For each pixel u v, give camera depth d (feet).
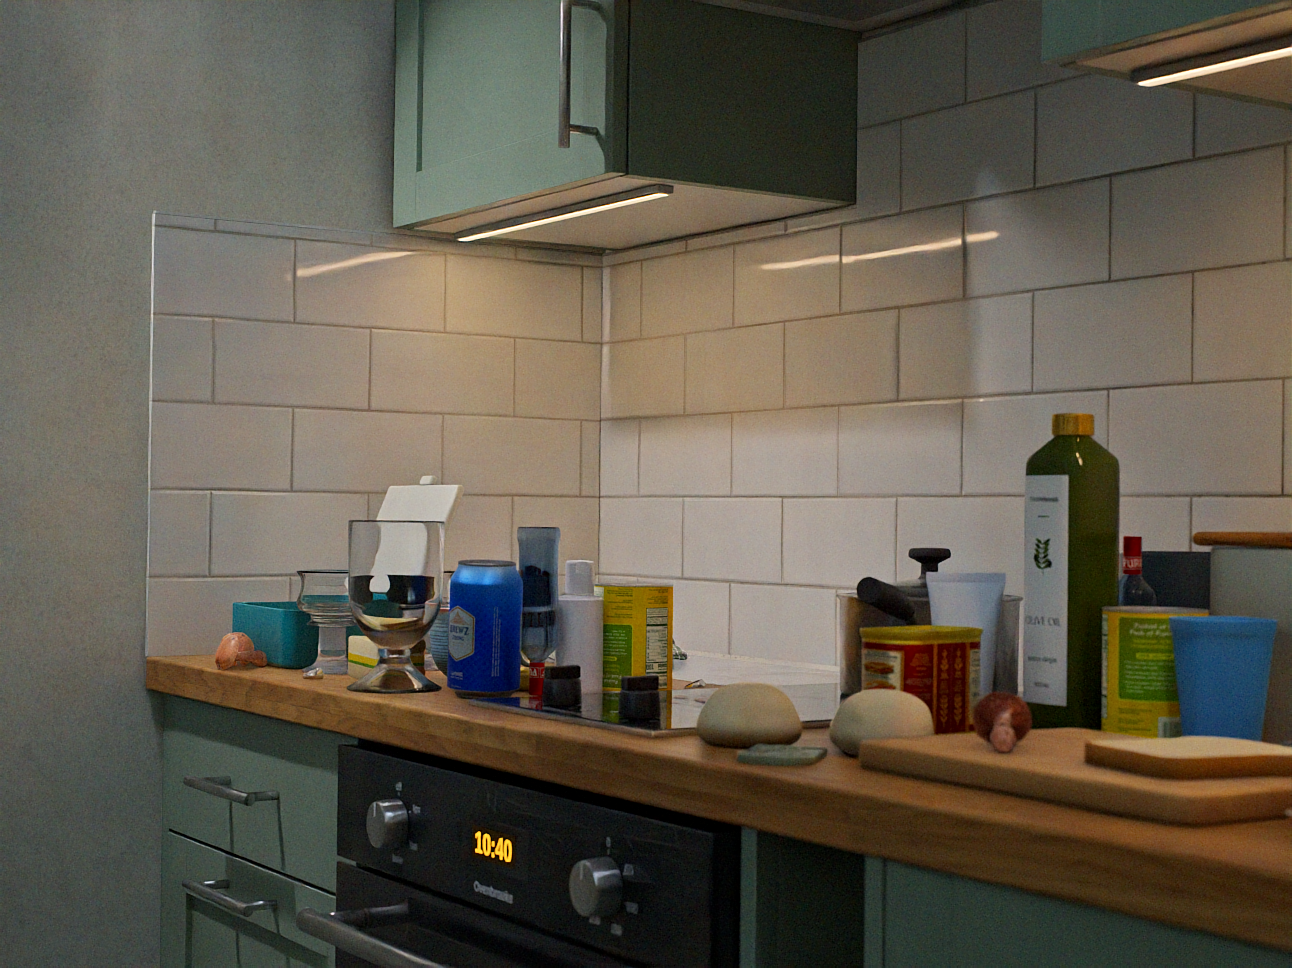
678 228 7.873
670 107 6.747
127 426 7.483
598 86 6.702
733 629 7.752
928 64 6.865
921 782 4.168
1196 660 4.505
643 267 8.333
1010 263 6.511
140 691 7.503
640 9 6.684
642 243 8.318
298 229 7.832
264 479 7.748
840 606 6.042
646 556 8.272
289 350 7.808
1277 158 5.623
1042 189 6.396
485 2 7.429
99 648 7.419
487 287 8.289
